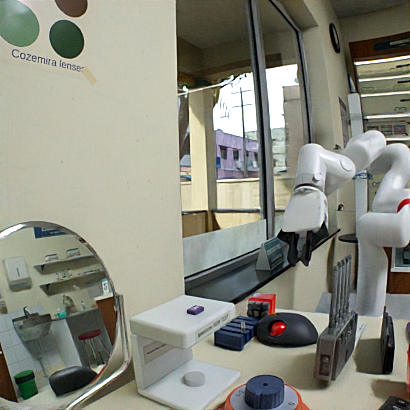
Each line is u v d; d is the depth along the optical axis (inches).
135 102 23.62
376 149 34.45
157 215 25.69
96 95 20.55
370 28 119.49
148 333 16.38
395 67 114.97
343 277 17.97
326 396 15.73
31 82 16.40
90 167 20.36
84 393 11.92
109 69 21.36
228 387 17.82
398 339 20.94
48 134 17.65
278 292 47.44
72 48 18.54
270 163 60.15
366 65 122.11
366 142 34.09
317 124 88.53
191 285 39.40
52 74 17.55
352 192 113.86
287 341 22.65
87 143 20.11
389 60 114.65
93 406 15.78
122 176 22.68
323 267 72.32
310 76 88.25
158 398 16.44
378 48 111.14
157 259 25.61
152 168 25.24
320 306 40.22
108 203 21.62
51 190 17.94
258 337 24.49
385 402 13.24
